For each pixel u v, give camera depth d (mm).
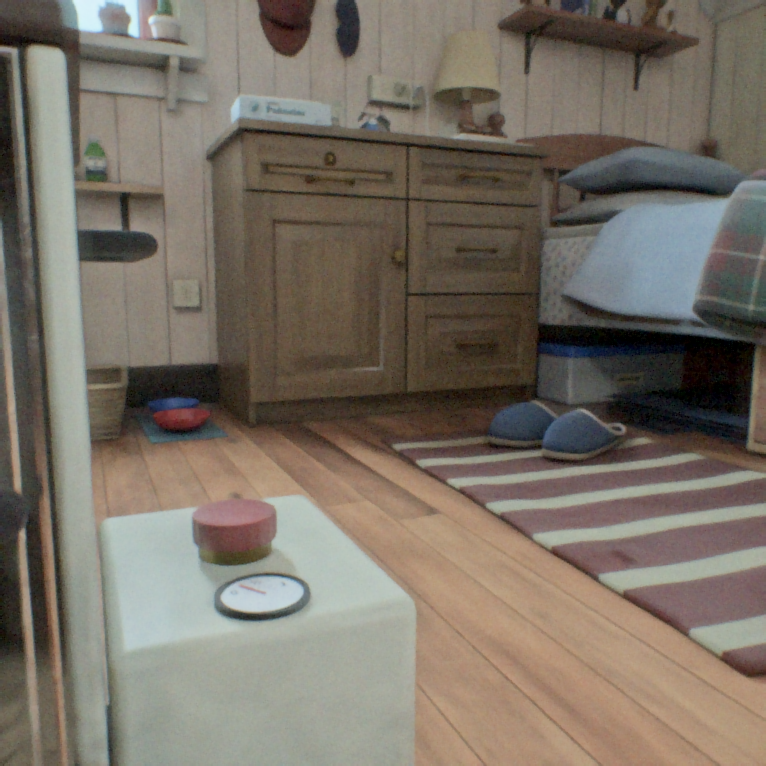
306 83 2024
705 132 2671
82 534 248
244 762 324
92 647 255
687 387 2257
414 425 1710
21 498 216
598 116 2459
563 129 2406
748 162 2525
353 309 1719
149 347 1947
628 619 725
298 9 1900
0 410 403
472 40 2026
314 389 1704
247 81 1956
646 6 2478
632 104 2512
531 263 1912
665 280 1550
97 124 1818
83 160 1816
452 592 788
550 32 2278
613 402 1888
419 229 1760
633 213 1739
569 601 766
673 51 2460
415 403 1880
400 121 2159
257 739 325
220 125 1943
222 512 406
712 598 758
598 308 1724
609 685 606
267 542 399
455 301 1831
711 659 649
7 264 381
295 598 345
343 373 1730
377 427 1684
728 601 753
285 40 1964
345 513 1056
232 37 1925
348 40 2017
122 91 1816
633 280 1651
